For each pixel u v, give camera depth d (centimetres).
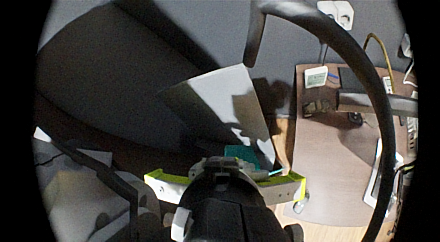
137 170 20.2
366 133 18.0
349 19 13.3
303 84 38.9
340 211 18.7
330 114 29.7
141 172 20.4
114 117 33.9
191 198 5.4
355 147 20.6
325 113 31.1
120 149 24.9
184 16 36.8
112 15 26.2
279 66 49.3
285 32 32.6
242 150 23.9
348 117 23.9
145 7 31.6
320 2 17.4
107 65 29.4
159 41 48.8
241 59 53.8
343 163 22.9
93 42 21.6
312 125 33.7
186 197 6.3
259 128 29.8
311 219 25.0
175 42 51.5
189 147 67.7
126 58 36.4
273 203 9.5
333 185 23.5
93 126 25.5
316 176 28.6
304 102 37.4
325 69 26.8
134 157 25.9
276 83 62.6
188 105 40.1
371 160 14.5
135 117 42.1
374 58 14.4
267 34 36.4
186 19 38.1
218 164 6.6
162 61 51.5
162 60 51.5
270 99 83.4
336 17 15.7
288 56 41.7
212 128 46.4
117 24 29.5
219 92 26.1
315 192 27.2
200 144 64.4
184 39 48.9
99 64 26.1
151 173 11.0
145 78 45.1
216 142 58.6
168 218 6.1
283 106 87.0
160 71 51.2
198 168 10.1
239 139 42.1
